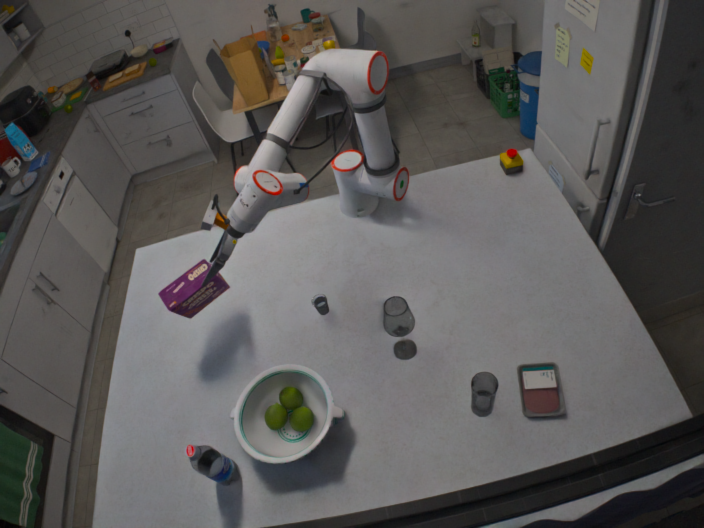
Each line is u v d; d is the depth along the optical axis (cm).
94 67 310.8
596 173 164.9
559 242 140.8
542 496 43.3
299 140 359.0
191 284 117.8
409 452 110.2
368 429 116.1
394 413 117.5
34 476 169.1
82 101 296.3
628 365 111.1
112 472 120.7
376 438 114.2
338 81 118.2
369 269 149.7
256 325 144.5
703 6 82.8
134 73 298.7
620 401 105.8
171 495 113.7
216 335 145.2
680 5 82.5
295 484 110.4
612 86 138.1
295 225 170.0
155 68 298.8
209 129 360.5
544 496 43.3
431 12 352.1
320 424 116.9
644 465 42.5
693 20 85.5
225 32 337.7
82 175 282.2
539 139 211.9
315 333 138.2
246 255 165.4
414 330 132.0
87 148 294.5
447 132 327.9
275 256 162.0
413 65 386.4
